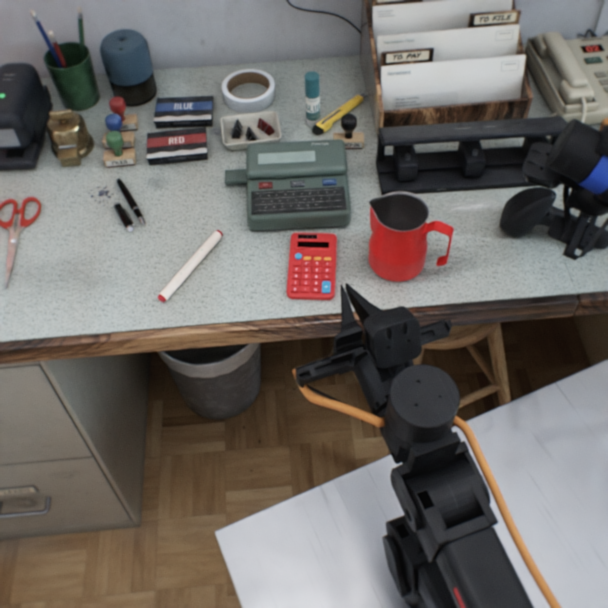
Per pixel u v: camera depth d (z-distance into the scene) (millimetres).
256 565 893
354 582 878
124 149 1247
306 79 1224
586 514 922
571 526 913
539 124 1163
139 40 1279
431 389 654
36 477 1401
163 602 1544
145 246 1139
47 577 1581
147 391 1839
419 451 657
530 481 950
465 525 643
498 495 670
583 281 1077
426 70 1229
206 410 1759
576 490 941
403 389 654
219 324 1046
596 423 997
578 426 995
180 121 1294
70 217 1181
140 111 1339
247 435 1773
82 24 1265
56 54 1301
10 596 1559
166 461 1737
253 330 1043
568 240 957
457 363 1882
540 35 1341
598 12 1415
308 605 864
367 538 910
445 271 1094
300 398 1832
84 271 1111
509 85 1258
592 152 833
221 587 1559
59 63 1311
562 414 1007
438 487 662
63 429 1264
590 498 934
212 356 1905
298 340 1937
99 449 1355
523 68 1242
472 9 1268
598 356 1818
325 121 1290
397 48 1250
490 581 622
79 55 1330
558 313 1074
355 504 937
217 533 918
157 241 1145
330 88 1366
